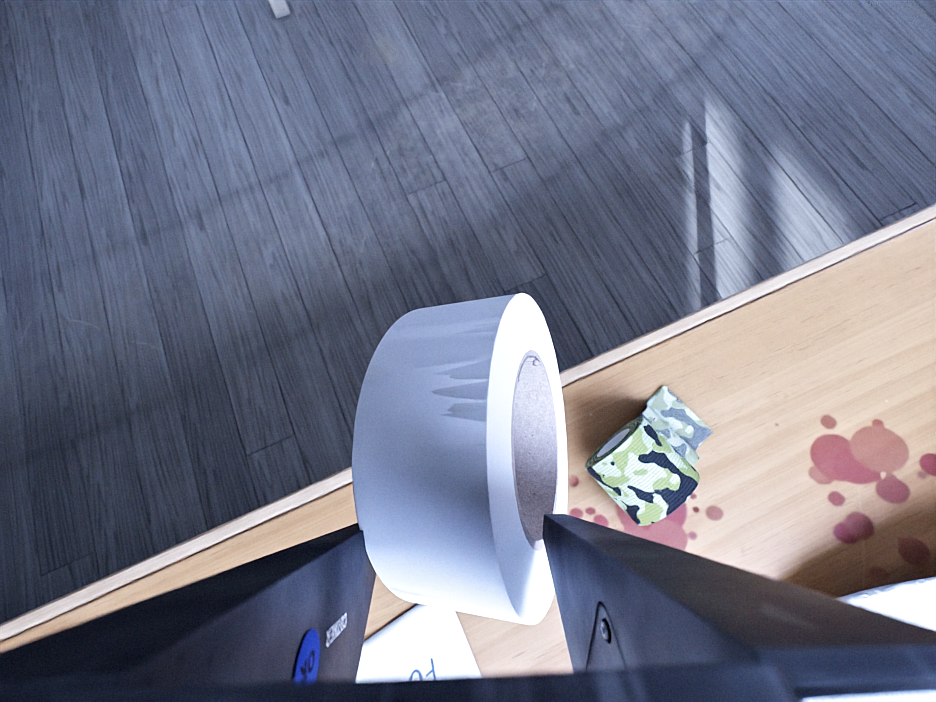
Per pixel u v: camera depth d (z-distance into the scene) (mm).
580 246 1258
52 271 1298
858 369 324
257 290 1255
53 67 1547
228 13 1596
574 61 1467
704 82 1419
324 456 1107
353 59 1507
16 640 291
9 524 1086
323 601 77
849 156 1314
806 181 1294
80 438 1144
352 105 1446
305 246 1292
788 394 320
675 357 331
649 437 263
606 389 326
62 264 1304
